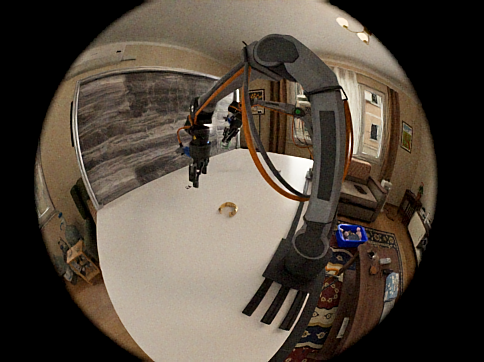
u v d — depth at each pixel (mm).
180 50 1132
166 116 690
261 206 485
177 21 436
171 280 214
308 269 178
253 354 56
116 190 521
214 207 488
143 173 667
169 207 484
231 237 354
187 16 393
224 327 124
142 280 190
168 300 164
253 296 179
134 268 214
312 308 134
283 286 191
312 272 172
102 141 383
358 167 1432
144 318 95
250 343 85
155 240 323
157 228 371
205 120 331
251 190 598
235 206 457
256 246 320
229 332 113
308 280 182
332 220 126
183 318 131
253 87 2217
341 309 321
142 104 520
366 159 1511
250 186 633
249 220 418
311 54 69
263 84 2078
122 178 547
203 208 483
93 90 200
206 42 1131
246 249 313
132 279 181
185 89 721
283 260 243
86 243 374
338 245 1003
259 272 247
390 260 247
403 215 785
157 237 335
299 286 178
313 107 109
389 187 1076
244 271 253
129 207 464
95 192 394
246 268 260
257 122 2552
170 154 808
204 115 322
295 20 419
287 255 236
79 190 533
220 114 1102
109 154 443
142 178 668
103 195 444
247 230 378
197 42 1083
